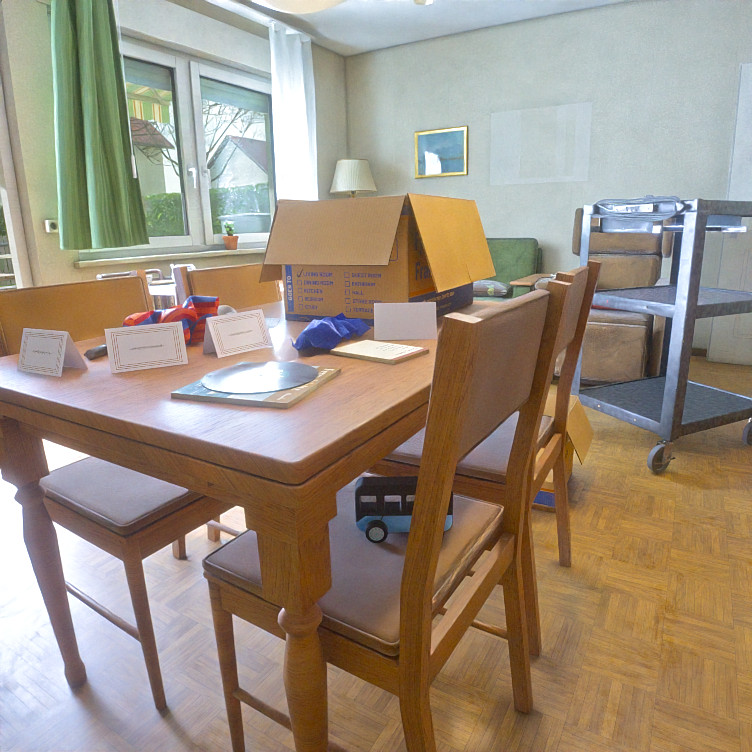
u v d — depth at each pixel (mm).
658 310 2030
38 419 777
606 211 2202
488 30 4143
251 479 558
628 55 3704
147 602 1034
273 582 654
